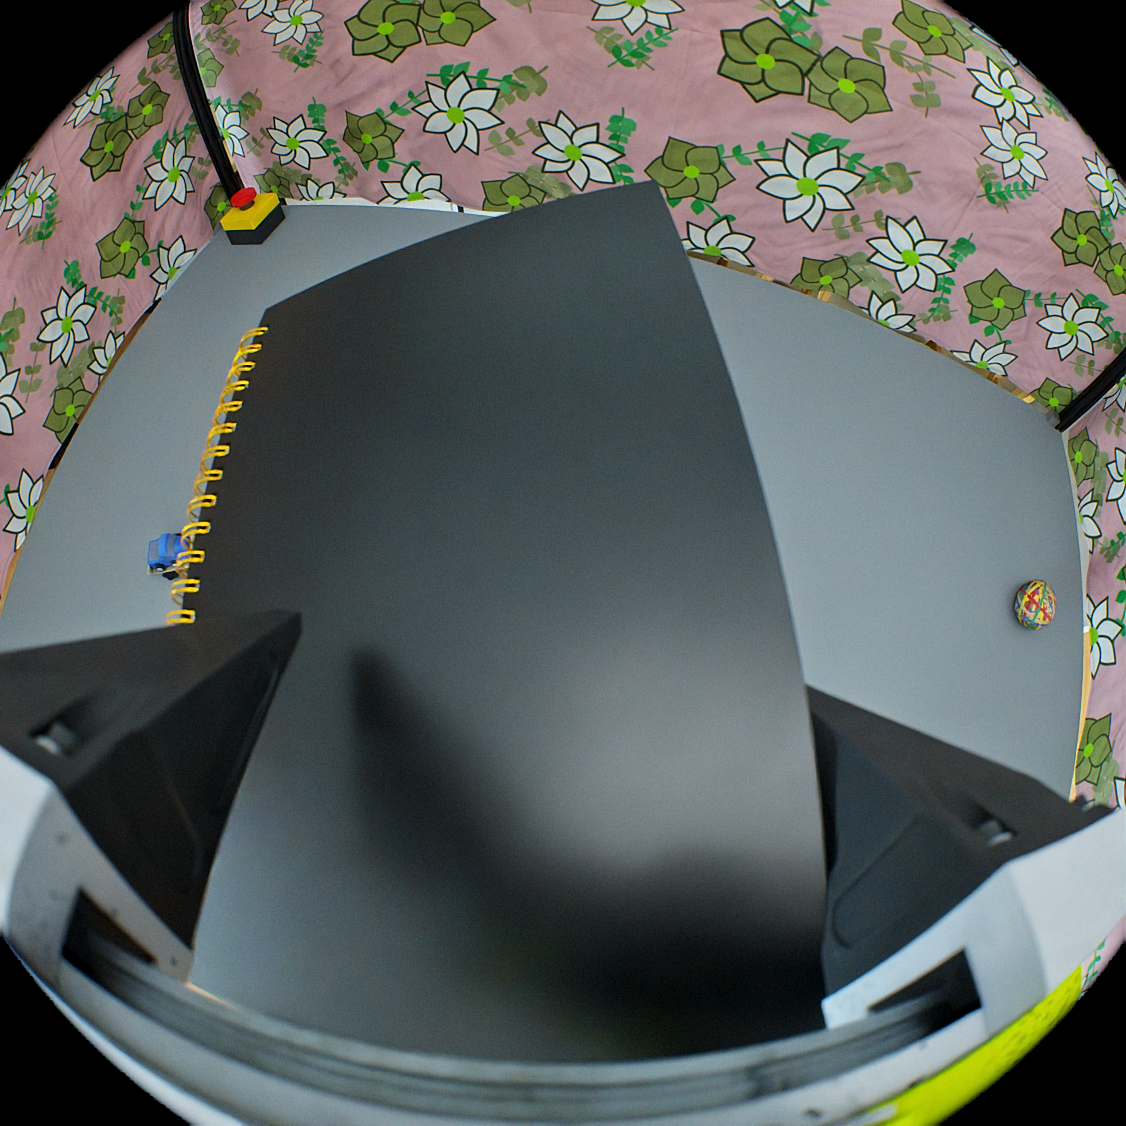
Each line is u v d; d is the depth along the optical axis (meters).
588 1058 0.063
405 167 0.598
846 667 0.456
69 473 0.504
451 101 0.484
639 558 0.094
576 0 0.326
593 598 0.093
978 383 0.586
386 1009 0.073
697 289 0.114
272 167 0.610
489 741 0.088
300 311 0.155
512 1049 0.066
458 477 0.110
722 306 0.594
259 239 0.623
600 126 0.480
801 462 0.525
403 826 0.086
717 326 0.582
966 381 0.584
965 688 0.449
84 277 0.448
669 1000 0.065
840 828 0.068
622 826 0.078
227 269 0.617
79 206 0.366
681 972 0.066
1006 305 0.479
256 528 0.122
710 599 0.088
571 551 0.097
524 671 0.091
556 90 0.451
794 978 0.061
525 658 0.092
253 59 0.394
